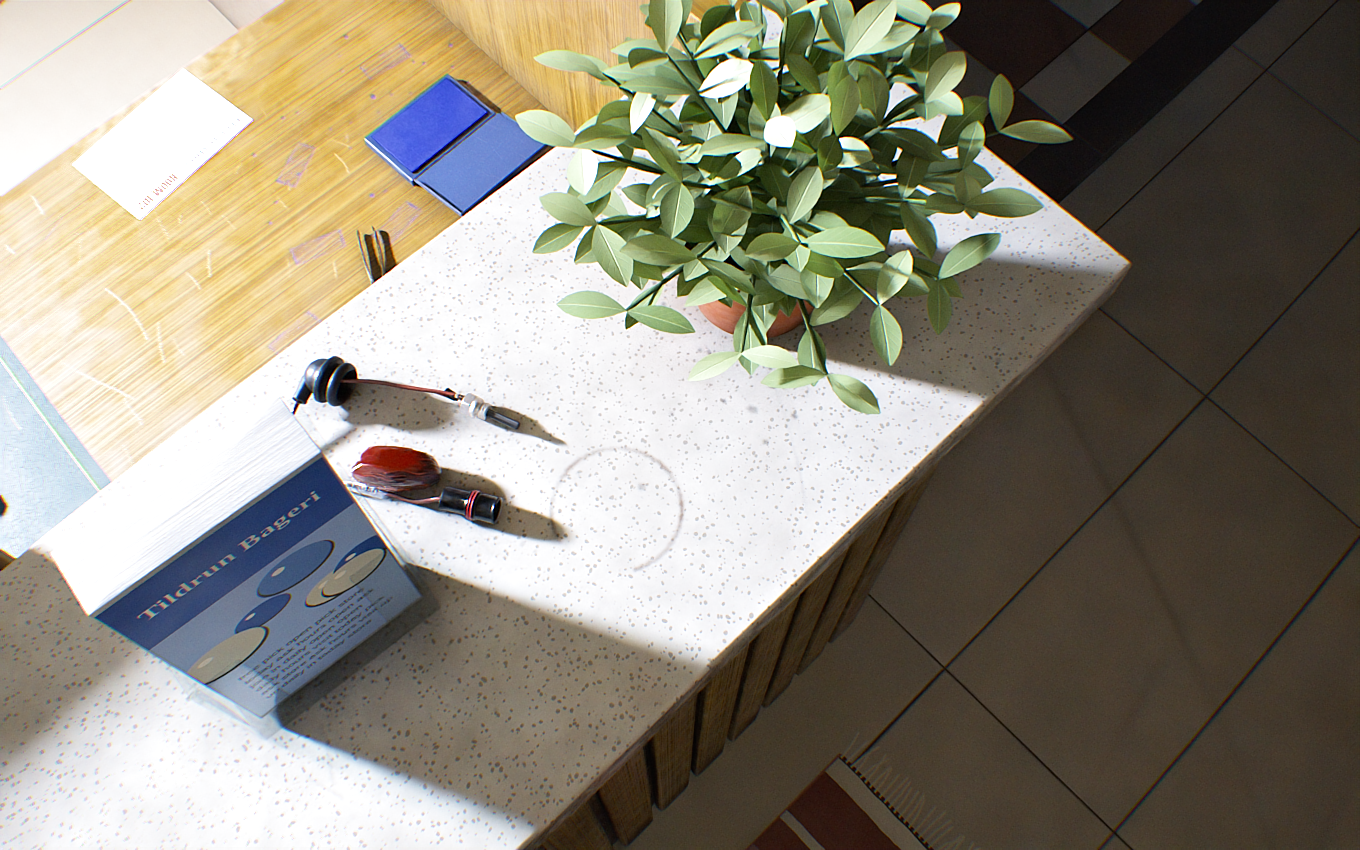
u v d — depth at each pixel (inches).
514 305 29.24
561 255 29.81
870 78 23.61
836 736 67.52
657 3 22.75
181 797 24.56
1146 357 77.20
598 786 25.81
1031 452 74.51
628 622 26.12
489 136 46.51
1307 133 84.49
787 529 26.99
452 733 25.15
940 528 72.50
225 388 42.98
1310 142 84.18
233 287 44.64
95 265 44.99
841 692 68.50
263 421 18.80
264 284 44.70
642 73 24.47
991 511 72.95
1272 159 83.52
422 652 25.83
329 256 45.20
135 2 88.55
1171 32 87.99
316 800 24.58
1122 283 79.37
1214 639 69.87
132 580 17.75
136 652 25.76
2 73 85.96
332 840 24.27
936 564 71.60
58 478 41.55
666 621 26.13
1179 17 88.59
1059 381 76.47
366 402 28.17
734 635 26.02
